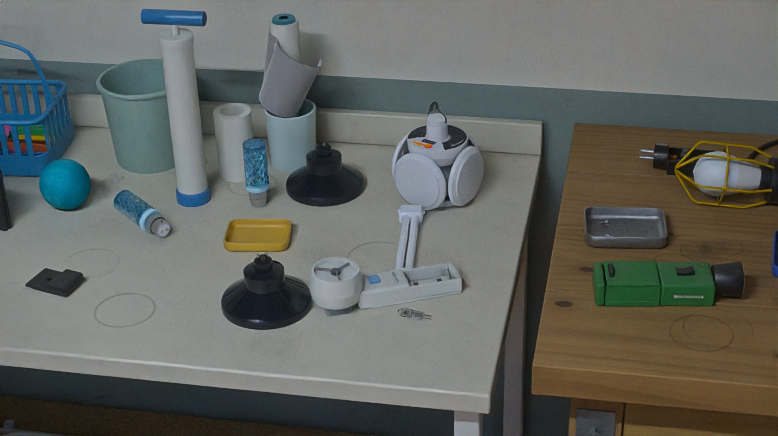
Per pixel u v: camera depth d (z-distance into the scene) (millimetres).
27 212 1900
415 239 1785
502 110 1998
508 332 2125
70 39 2078
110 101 1934
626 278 1564
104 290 1722
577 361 1481
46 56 2101
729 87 1913
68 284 1708
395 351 1592
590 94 1959
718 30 1875
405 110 2029
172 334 1634
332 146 2046
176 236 1832
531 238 2097
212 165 2004
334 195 1888
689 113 1944
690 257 1656
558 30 1920
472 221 1844
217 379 1579
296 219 1862
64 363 1612
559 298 1588
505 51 1951
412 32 1964
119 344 1619
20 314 1680
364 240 1809
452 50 1966
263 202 1890
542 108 1984
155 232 1815
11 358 1625
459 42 1958
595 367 1471
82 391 2432
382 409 2320
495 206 1877
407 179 1851
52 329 1650
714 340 1507
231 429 2348
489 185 1929
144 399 2412
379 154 2019
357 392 1549
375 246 1795
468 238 1806
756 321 1536
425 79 1997
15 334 1643
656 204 1769
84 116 2118
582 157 1887
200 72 2063
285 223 1837
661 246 1669
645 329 1529
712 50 1891
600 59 1929
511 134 1993
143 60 2017
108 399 2429
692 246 1678
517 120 1991
